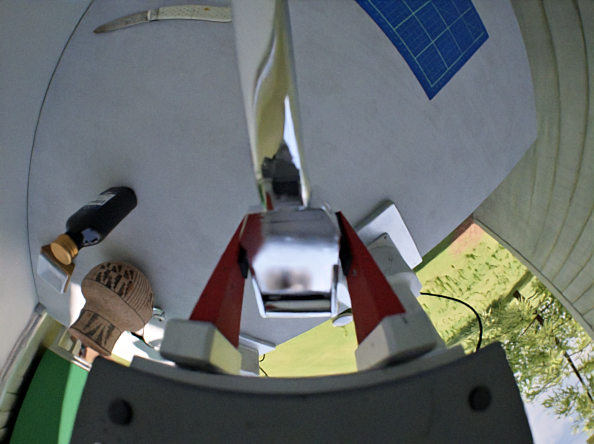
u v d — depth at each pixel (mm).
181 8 123
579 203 289
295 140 52
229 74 185
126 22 114
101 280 214
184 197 257
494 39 148
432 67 189
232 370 52
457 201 327
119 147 202
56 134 160
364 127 237
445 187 304
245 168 249
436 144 258
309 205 66
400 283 275
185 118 203
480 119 235
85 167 201
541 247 638
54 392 364
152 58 154
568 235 397
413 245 349
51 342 656
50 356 476
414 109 226
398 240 335
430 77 197
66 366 530
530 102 207
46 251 224
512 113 226
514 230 871
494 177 307
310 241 72
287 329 478
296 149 54
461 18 138
